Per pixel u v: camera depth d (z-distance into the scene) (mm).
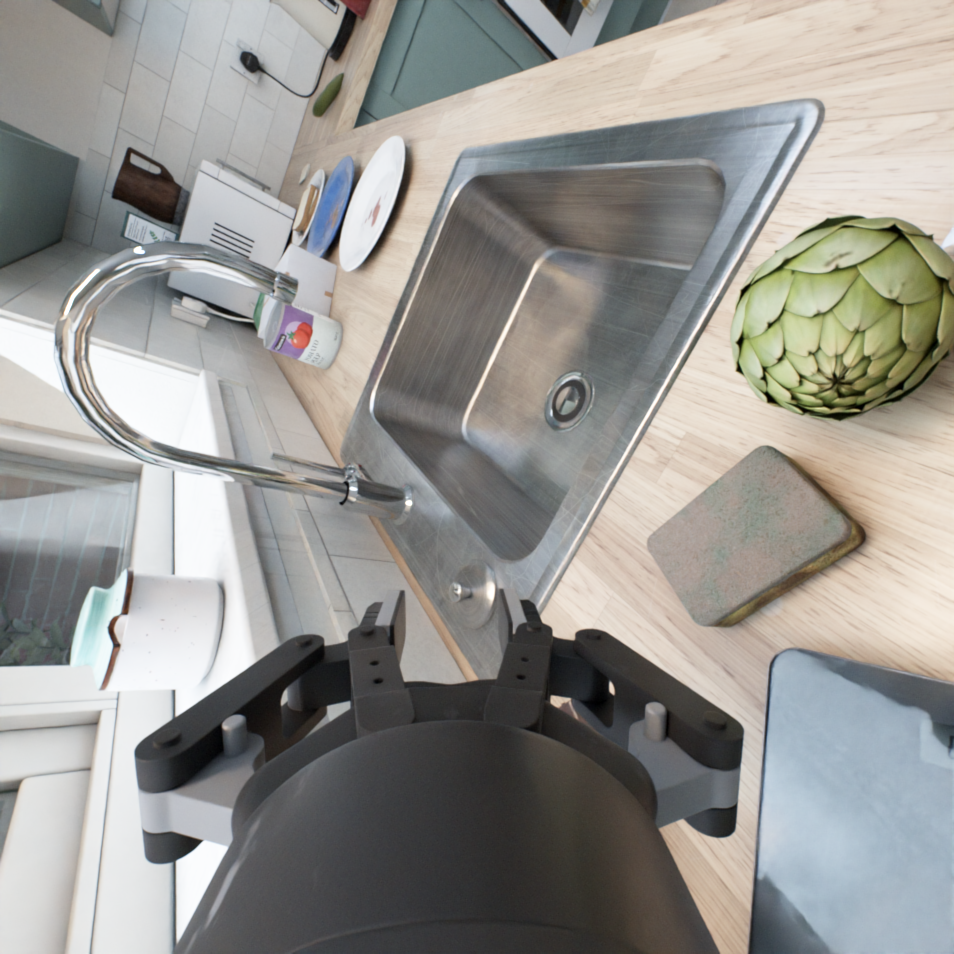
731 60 378
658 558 305
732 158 357
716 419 328
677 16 1697
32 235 1176
